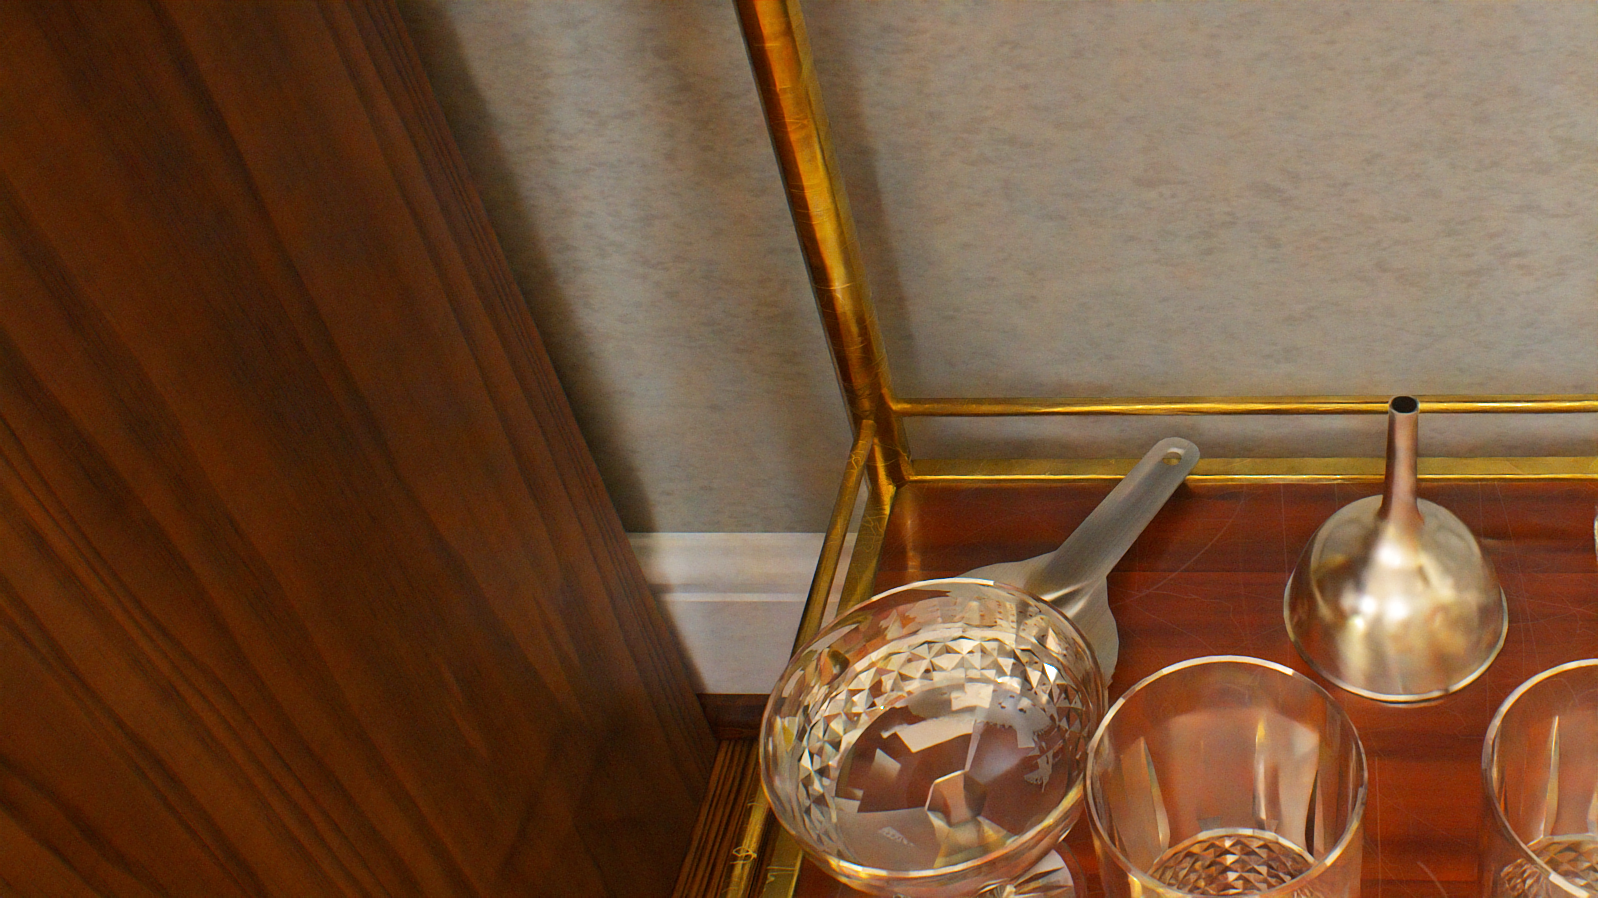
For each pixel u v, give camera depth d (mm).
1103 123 621
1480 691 572
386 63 554
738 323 703
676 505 786
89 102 417
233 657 471
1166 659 592
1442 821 534
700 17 600
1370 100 607
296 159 503
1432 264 658
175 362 448
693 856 807
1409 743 558
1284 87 605
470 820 602
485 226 620
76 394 412
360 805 533
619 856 732
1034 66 606
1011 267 672
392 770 552
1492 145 617
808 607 568
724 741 860
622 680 738
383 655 547
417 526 569
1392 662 563
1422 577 562
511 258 685
